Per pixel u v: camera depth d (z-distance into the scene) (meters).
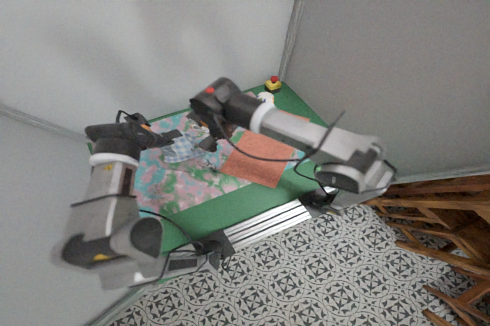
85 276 0.368
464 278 1.074
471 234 0.761
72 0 0.303
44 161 0.449
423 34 0.301
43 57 0.364
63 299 0.314
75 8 0.314
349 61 0.445
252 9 0.435
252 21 0.464
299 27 0.515
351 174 0.157
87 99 0.495
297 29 0.524
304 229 1.185
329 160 0.173
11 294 0.264
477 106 0.298
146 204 0.560
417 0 0.284
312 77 0.592
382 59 0.378
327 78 0.539
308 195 0.533
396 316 1.006
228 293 1.051
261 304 1.030
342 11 0.389
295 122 0.176
